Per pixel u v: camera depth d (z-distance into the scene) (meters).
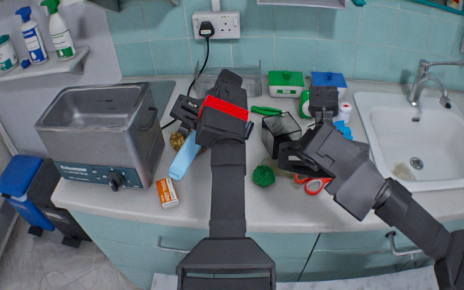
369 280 0.616
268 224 0.604
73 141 0.595
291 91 0.903
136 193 0.690
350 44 0.896
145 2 0.890
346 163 0.317
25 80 1.186
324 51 0.933
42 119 0.610
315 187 0.662
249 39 0.947
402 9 0.764
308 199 0.639
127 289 1.303
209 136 0.395
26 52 1.073
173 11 0.907
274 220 0.608
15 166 1.411
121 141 0.571
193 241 0.747
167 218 0.637
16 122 1.409
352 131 0.790
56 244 1.499
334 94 0.428
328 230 0.599
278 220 0.607
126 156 0.601
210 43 0.975
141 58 1.045
